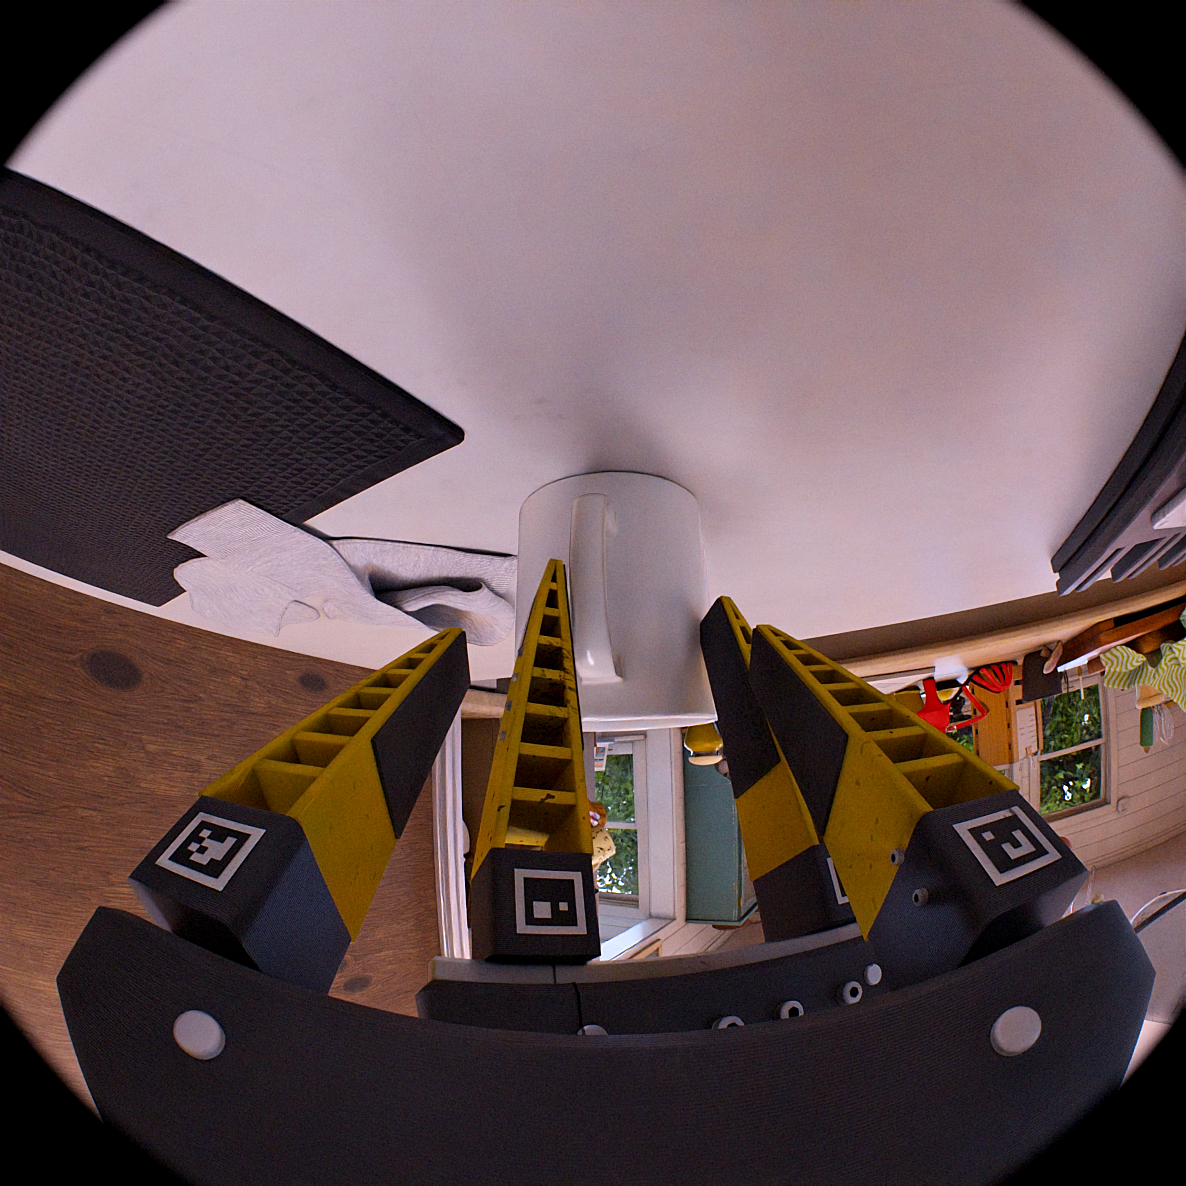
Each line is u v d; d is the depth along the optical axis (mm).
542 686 136
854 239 95
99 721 315
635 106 68
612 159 81
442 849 656
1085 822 2390
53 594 288
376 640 481
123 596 333
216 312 100
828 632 500
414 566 290
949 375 137
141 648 373
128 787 326
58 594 294
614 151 79
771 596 373
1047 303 95
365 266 102
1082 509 219
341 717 96
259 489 193
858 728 86
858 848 76
